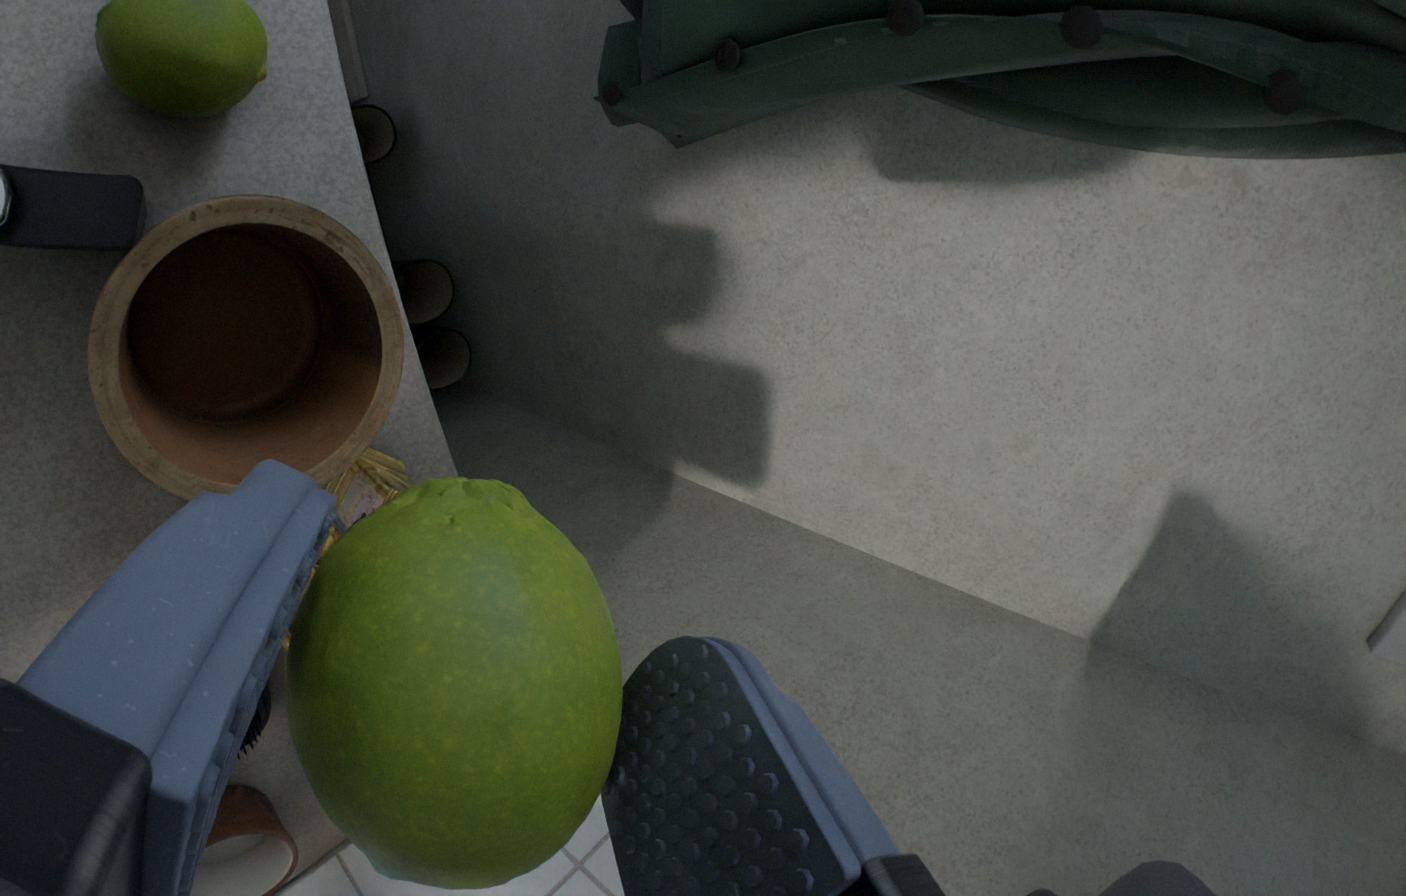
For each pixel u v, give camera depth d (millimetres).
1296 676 240
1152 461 319
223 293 222
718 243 547
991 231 354
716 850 57
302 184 236
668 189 559
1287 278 201
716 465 705
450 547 69
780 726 64
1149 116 182
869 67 239
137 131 174
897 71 233
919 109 350
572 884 320
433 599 63
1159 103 172
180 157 191
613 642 81
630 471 797
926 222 388
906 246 410
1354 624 192
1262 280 216
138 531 214
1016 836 284
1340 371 185
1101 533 371
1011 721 368
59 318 170
